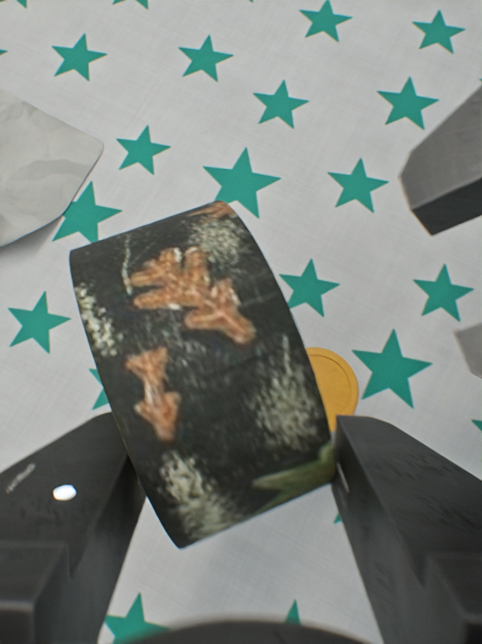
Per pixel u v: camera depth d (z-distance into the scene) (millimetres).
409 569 83
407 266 355
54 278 353
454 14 408
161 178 372
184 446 118
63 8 410
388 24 405
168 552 310
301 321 345
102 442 125
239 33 403
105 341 118
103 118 385
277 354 120
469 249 358
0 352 341
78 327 345
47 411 331
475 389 334
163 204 367
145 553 310
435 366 338
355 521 121
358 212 365
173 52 399
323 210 366
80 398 333
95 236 361
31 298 350
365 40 402
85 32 404
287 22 406
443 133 121
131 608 302
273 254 357
